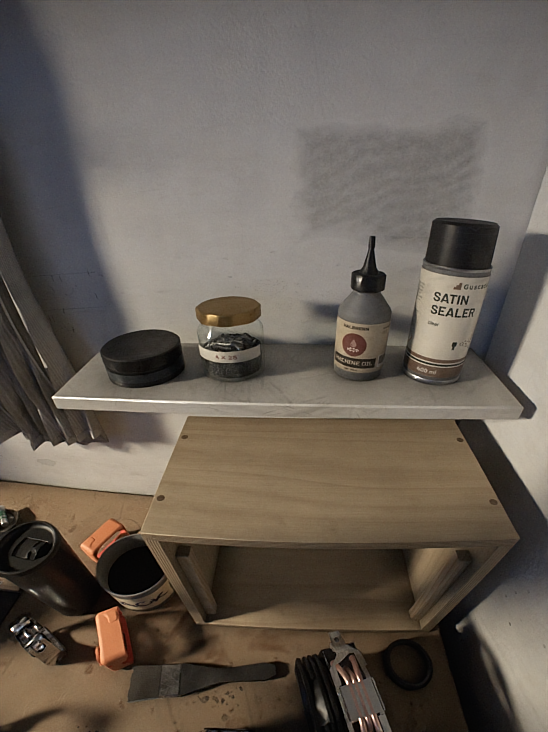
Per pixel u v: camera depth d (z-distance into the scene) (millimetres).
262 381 393
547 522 312
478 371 400
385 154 331
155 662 434
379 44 275
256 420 452
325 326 459
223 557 570
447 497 330
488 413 342
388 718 376
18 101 319
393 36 271
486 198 346
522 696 324
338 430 430
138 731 372
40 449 671
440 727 368
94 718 382
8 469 730
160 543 316
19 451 683
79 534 621
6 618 482
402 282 414
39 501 689
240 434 428
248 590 516
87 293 454
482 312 427
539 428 337
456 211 358
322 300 438
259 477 366
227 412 366
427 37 270
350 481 356
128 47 289
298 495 343
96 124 329
